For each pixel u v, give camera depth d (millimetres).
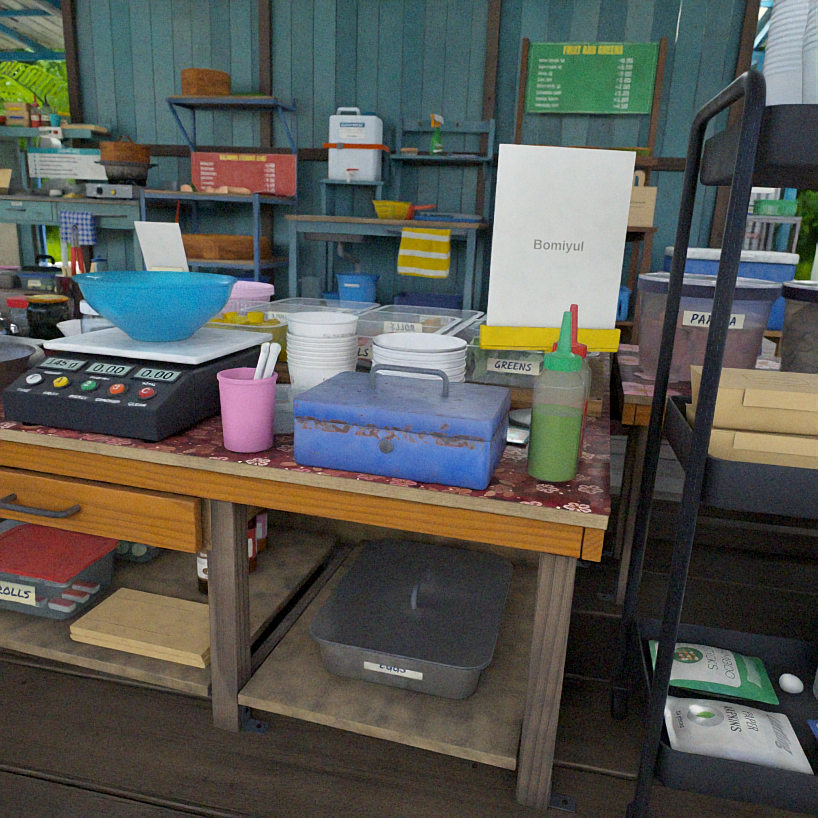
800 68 757
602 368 1420
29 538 1265
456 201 4291
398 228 3695
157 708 1092
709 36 3800
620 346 1826
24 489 999
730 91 700
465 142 4193
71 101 4585
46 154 4648
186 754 1002
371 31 4143
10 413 974
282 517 1574
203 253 3917
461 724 977
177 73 4441
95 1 4431
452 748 939
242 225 4608
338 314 1196
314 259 4567
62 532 1291
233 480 907
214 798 929
